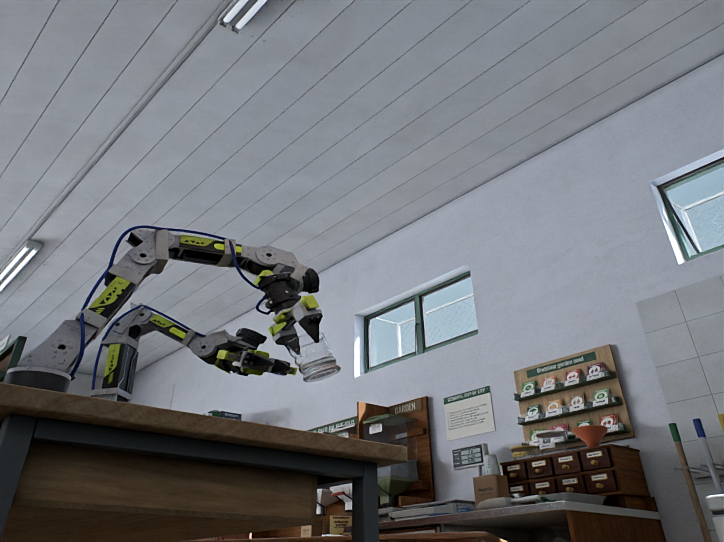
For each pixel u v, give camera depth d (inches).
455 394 146.65
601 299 127.19
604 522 92.83
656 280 119.77
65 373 41.71
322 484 50.73
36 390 34.83
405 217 182.98
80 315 43.80
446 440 143.26
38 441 35.94
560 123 146.84
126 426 37.91
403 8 117.88
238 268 51.83
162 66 130.22
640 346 116.99
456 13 118.84
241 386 224.12
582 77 133.80
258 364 53.61
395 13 118.74
